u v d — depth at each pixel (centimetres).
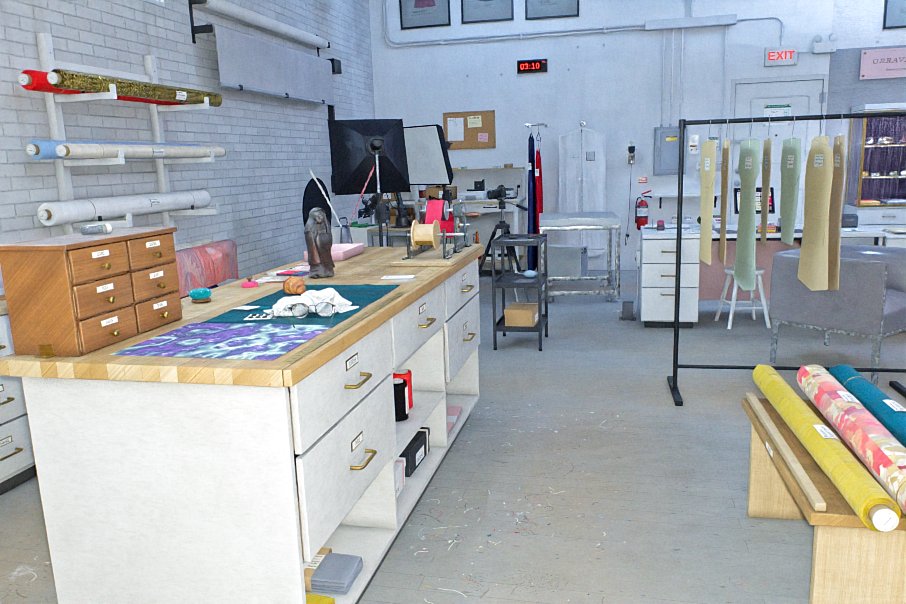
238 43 556.8
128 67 457.5
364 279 283.1
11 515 297.0
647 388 430.2
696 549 253.9
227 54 541.7
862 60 773.9
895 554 185.7
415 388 319.1
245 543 177.6
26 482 328.4
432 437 322.1
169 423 175.4
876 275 410.7
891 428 219.6
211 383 165.8
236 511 176.3
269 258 642.4
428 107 890.6
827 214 372.5
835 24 775.3
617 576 239.3
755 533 263.2
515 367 482.9
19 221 376.7
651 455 334.4
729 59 805.1
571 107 853.0
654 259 563.4
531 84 857.8
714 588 230.9
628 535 264.8
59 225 403.3
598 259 882.1
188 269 457.0
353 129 531.5
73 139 412.7
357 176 533.8
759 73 801.2
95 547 188.5
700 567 242.8
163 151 435.5
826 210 373.6
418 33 875.1
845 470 189.0
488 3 848.8
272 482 172.3
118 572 188.5
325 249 288.7
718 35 802.6
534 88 858.0
